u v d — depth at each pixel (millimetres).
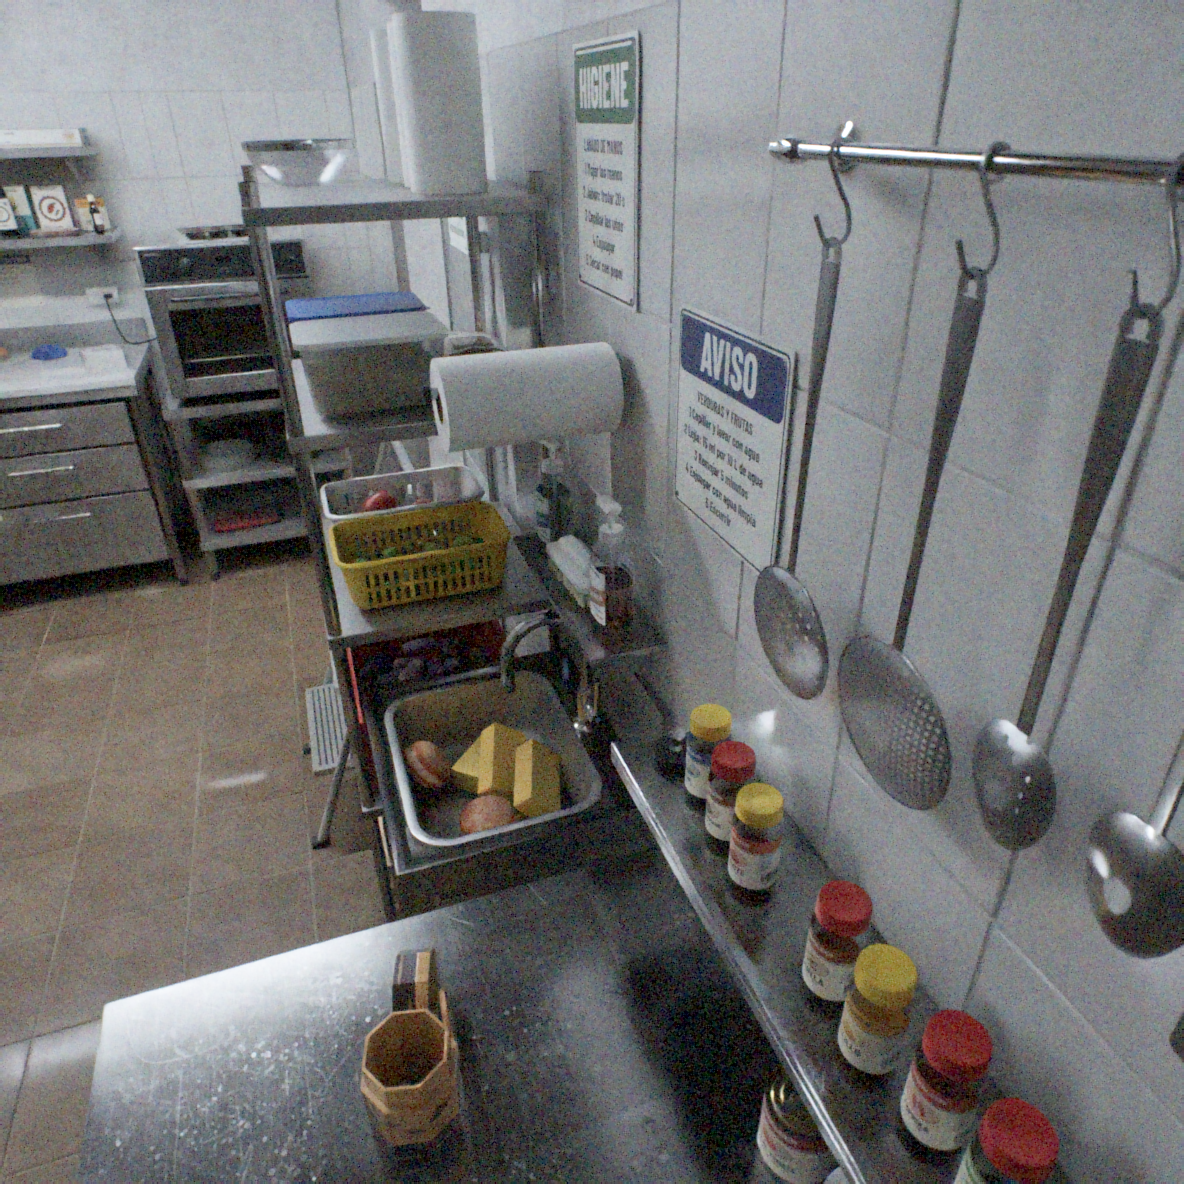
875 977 607
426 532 1825
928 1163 595
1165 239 410
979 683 588
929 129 540
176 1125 817
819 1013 695
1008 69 477
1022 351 502
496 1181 771
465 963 969
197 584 3646
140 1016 917
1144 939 441
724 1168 778
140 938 2074
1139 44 405
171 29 3254
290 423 1278
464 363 1038
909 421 608
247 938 2070
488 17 1435
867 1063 635
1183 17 384
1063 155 399
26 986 1962
